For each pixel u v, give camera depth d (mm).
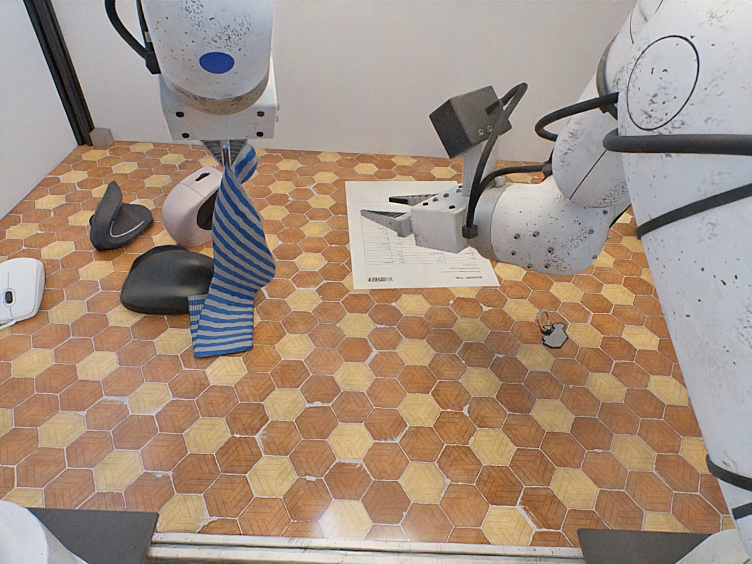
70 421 510
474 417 535
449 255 749
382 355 595
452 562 406
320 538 416
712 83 162
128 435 501
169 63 307
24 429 500
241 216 553
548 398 559
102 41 857
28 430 500
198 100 339
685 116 170
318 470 482
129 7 820
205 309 607
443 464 493
